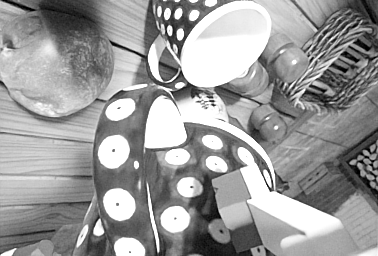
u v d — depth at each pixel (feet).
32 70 0.862
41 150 1.379
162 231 0.338
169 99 0.408
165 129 0.441
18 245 3.988
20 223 1.746
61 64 0.879
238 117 1.994
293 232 0.250
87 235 0.378
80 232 0.406
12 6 0.895
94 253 0.347
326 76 2.050
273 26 1.473
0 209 1.570
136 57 1.243
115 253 0.315
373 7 1.748
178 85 1.012
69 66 0.890
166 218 0.348
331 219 0.236
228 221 0.299
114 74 1.245
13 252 0.346
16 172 1.413
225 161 0.431
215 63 1.080
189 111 1.384
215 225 0.352
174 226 0.342
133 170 0.292
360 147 14.220
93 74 0.944
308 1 1.458
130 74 1.286
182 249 0.326
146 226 0.301
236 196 0.299
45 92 0.904
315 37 1.675
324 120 10.236
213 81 1.036
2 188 1.449
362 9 1.720
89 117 1.363
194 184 0.385
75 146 1.466
